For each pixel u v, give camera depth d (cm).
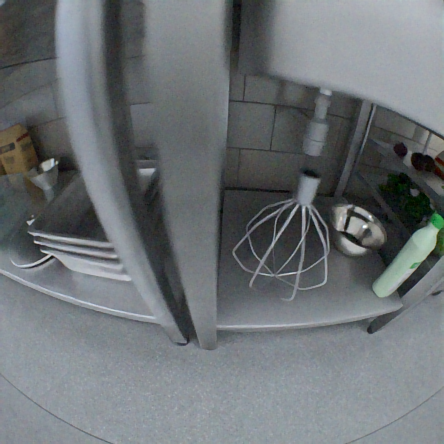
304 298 41.7
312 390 38.0
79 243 31.0
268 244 54.6
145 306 36.8
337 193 84.4
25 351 33.6
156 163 52.6
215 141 12.0
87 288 37.8
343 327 52.5
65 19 6.0
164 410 33.4
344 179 79.4
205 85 9.7
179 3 6.4
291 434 28.3
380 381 35.2
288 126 74.1
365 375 38.2
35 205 60.2
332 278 45.7
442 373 27.0
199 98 10.2
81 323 48.6
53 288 35.7
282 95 66.0
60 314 48.9
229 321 37.6
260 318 38.2
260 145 80.2
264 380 41.7
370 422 25.3
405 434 16.1
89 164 13.9
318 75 12.0
